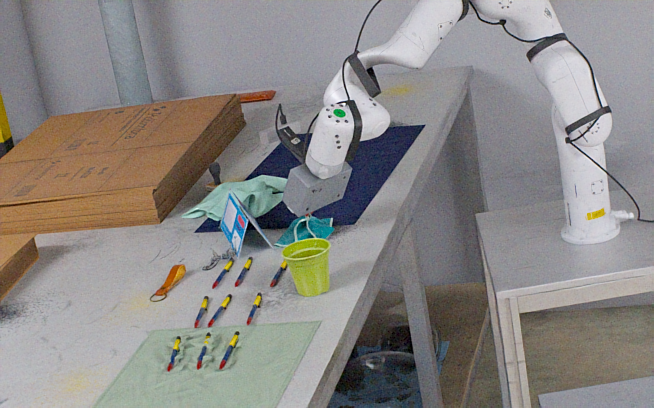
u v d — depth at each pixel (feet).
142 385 7.657
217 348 7.950
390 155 10.702
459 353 12.029
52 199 10.248
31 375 8.045
